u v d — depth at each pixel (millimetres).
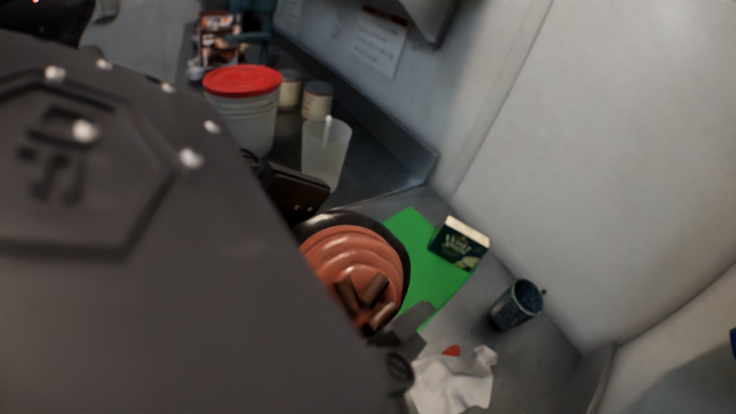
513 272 610
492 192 609
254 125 555
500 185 586
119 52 1352
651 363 257
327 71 1014
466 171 655
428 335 442
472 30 514
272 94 548
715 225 217
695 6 141
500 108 529
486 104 552
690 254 264
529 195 532
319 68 1062
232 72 540
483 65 527
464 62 562
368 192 667
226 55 961
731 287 165
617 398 267
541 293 458
